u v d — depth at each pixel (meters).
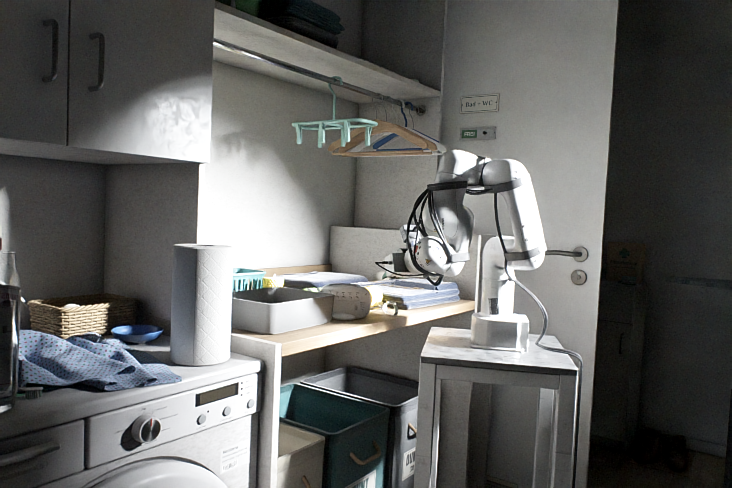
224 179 1.871
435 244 1.361
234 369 1.144
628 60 3.227
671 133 3.111
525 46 2.082
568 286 2.010
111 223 1.533
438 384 1.709
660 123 3.141
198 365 1.132
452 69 2.249
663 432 3.149
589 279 1.969
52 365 1.022
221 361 1.159
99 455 0.929
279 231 2.089
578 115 1.980
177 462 1.037
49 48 1.027
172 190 1.383
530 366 1.333
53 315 1.280
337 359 2.307
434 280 1.998
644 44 3.179
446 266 1.376
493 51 2.152
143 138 1.187
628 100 3.231
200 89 1.292
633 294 2.928
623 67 3.242
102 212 1.546
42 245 1.427
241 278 1.720
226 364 1.159
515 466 2.131
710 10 2.998
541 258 1.411
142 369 1.050
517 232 1.378
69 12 1.055
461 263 1.387
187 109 1.268
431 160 2.221
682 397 3.103
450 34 2.252
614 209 3.283
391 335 2.158
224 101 1.850
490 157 2.166
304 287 1.916
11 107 0.984
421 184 2.248
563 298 2.020
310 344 1.286
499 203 2.149
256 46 1.628
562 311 2.023
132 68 1.157
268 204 2.036
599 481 2.647
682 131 3.081
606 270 3.199
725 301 2.982
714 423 3.020
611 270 3.182
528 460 2.102
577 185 1.986
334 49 1.680
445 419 2.034
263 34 1.513
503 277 1.480
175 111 1.244
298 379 2.225
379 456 1.746
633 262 3.118
